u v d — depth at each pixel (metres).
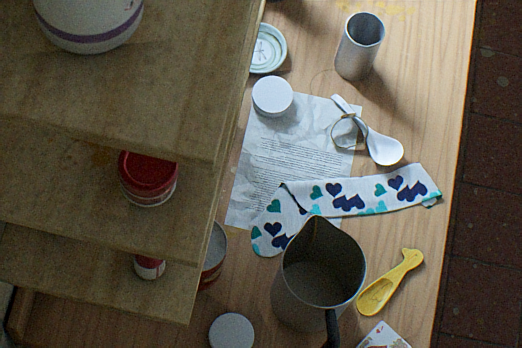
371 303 1.585
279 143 1.709
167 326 1.568
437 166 1.694
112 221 1.020
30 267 1.261
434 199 1.665
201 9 0.831
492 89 2.764
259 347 1.554
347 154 1.702
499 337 2.451
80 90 0.797
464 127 2.712
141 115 0.788
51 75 0.803
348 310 1.582
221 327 1.543
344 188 1.669
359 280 1.479
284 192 1.668
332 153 1.702
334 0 1.837
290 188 1.660
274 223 1.643
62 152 1.053
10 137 1.059
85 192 1.034
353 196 1.666
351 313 1.580
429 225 1.647
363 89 1.758
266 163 1.693
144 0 0.834
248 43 1.113
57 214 1.022
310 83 1.762
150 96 0.796
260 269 1.612
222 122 0.787
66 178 1.040
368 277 1.607
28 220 1.019
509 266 2.537
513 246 2.560
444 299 2.498
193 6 0.833
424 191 1.665
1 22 0.823
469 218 2.595
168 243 1.011
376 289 1.595
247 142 1.709
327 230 1.498
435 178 1.685
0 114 0.793
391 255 1.624
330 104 1.743
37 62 0.808
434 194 1.661
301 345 1.556
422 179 1.671
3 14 0.827
